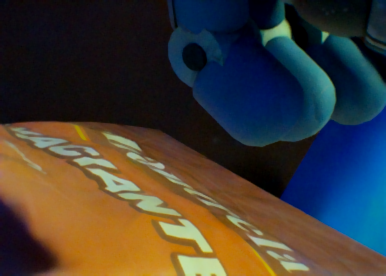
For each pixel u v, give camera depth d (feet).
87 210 0.717
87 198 0.737
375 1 0.420
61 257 0.653
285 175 1.413
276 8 0.593
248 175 1.401
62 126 0.938
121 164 0.843
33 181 0.718
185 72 0.564
